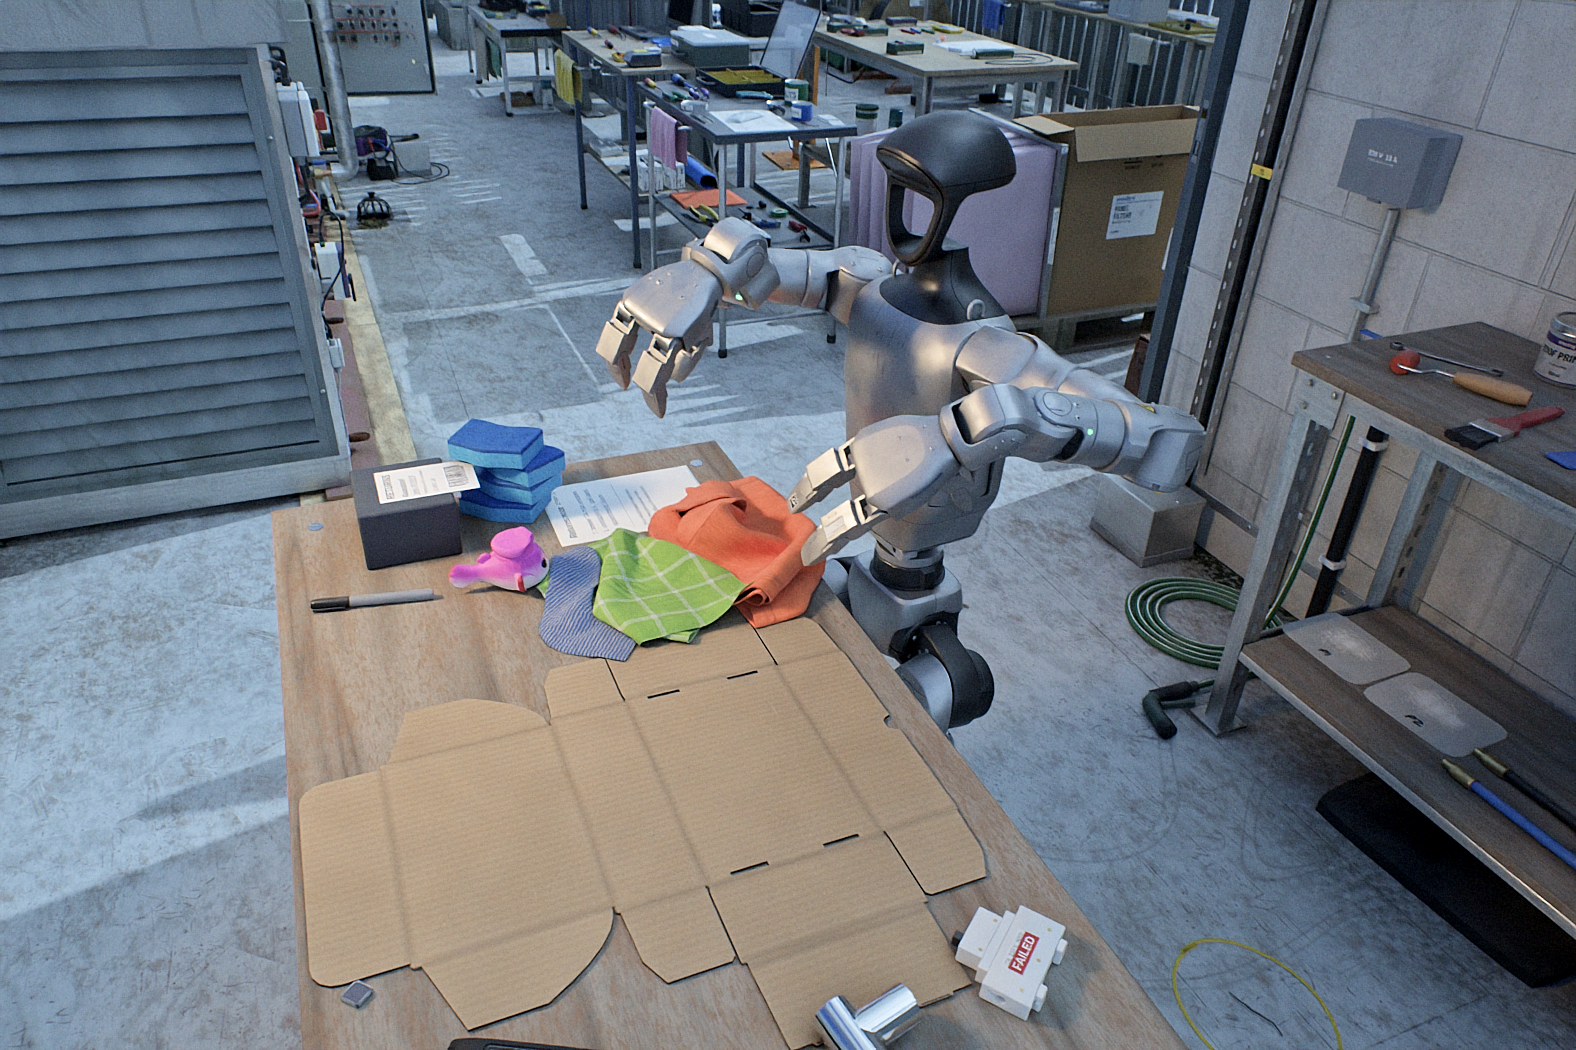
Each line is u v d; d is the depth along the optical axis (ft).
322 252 9.171
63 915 6.089
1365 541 8.085
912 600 4.496
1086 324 14.114
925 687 4.377
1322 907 6.402
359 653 3.908
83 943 5.943
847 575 4.974
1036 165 11.964
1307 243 8.088
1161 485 3.320
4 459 8.808
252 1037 5.514
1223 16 8.805
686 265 3.628
